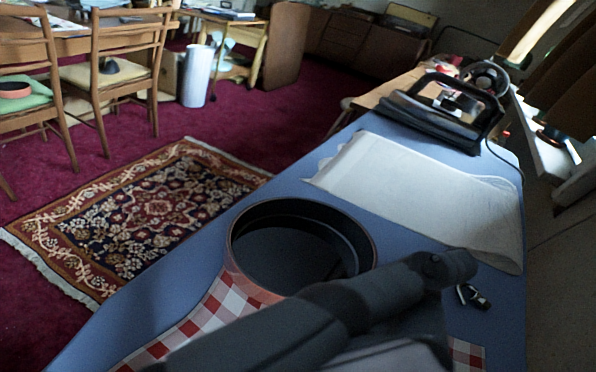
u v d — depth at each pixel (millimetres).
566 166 671
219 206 1396
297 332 61
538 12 1210
